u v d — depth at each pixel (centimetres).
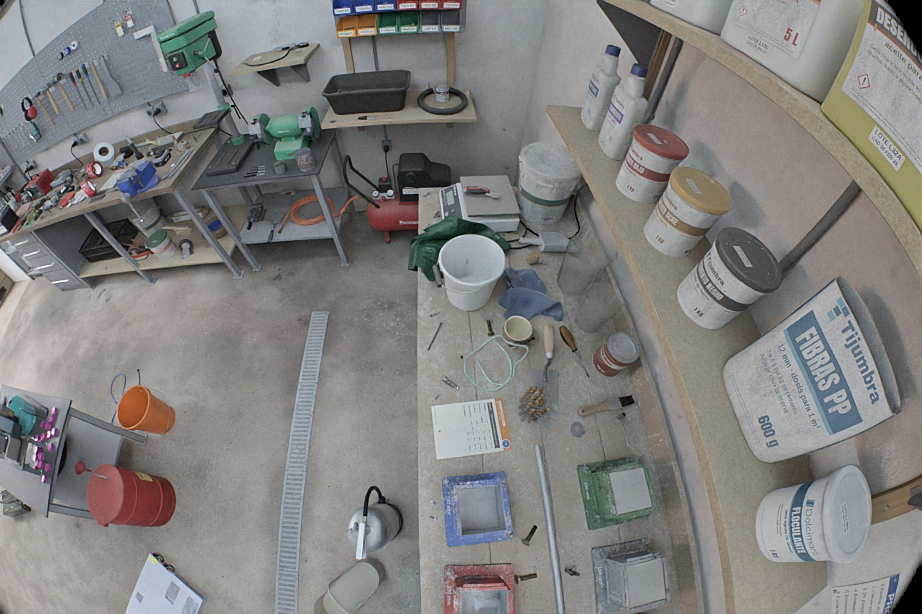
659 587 53.6
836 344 24.5
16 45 66.4
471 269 111.3
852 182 27.2
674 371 46.3
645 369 86.4
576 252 121.6
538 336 101.3
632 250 58.8
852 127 16.0
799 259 41.1
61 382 166.5
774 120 41.1
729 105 51.1
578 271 116.3
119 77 130.6
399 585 125.1
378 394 175.9
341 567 128.3
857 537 17.1
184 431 158.8
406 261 229.2
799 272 41.3
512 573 65.0
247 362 184.4
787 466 35.4
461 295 97.4
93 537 115.1
